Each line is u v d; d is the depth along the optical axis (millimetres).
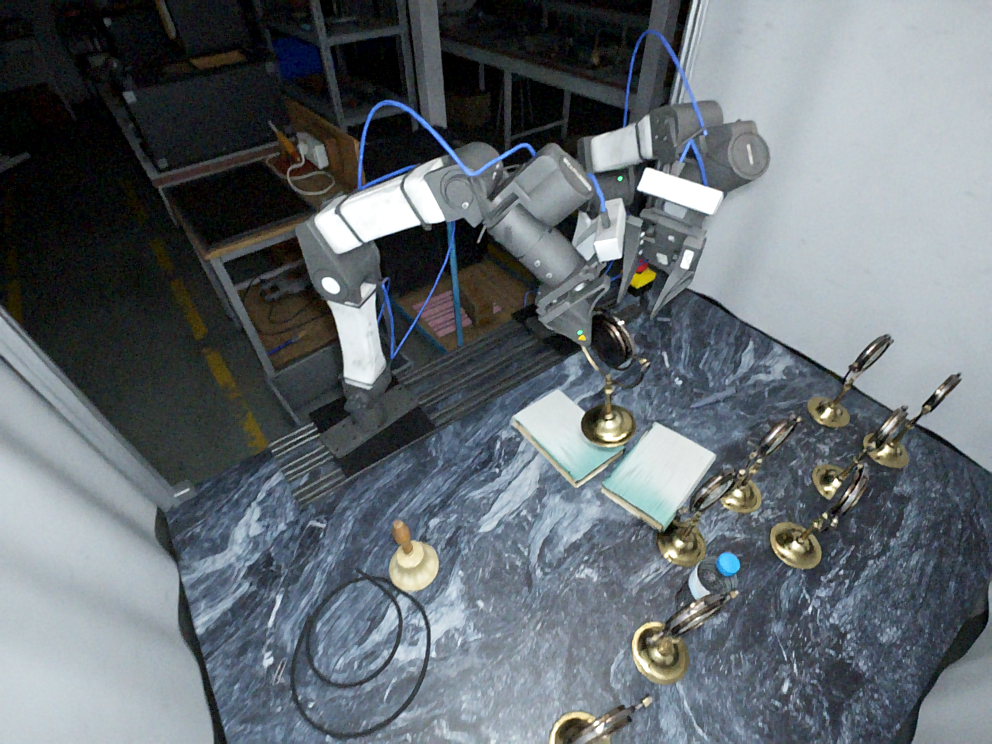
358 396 843
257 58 2008
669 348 1156
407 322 2502
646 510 825
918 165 801
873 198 880
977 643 682
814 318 1076
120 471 794
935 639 699
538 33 3720
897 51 760
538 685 674
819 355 1104
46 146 4451
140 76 1938
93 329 2508
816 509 855
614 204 545
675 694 662
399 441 932
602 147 779
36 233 3257
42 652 403
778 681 669
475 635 721
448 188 509
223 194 1869
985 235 764
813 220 986
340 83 2680
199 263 2934
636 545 816
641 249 641
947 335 872
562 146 4126
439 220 550
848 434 969
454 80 5591
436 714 651
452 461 941
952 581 758
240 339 2430
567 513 860
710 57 1007
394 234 2150
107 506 703
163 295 2708
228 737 632
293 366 1936
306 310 2244
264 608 751
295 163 2059
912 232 847
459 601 757
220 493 897
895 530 822
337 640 718
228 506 878
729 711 646
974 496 863
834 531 825
